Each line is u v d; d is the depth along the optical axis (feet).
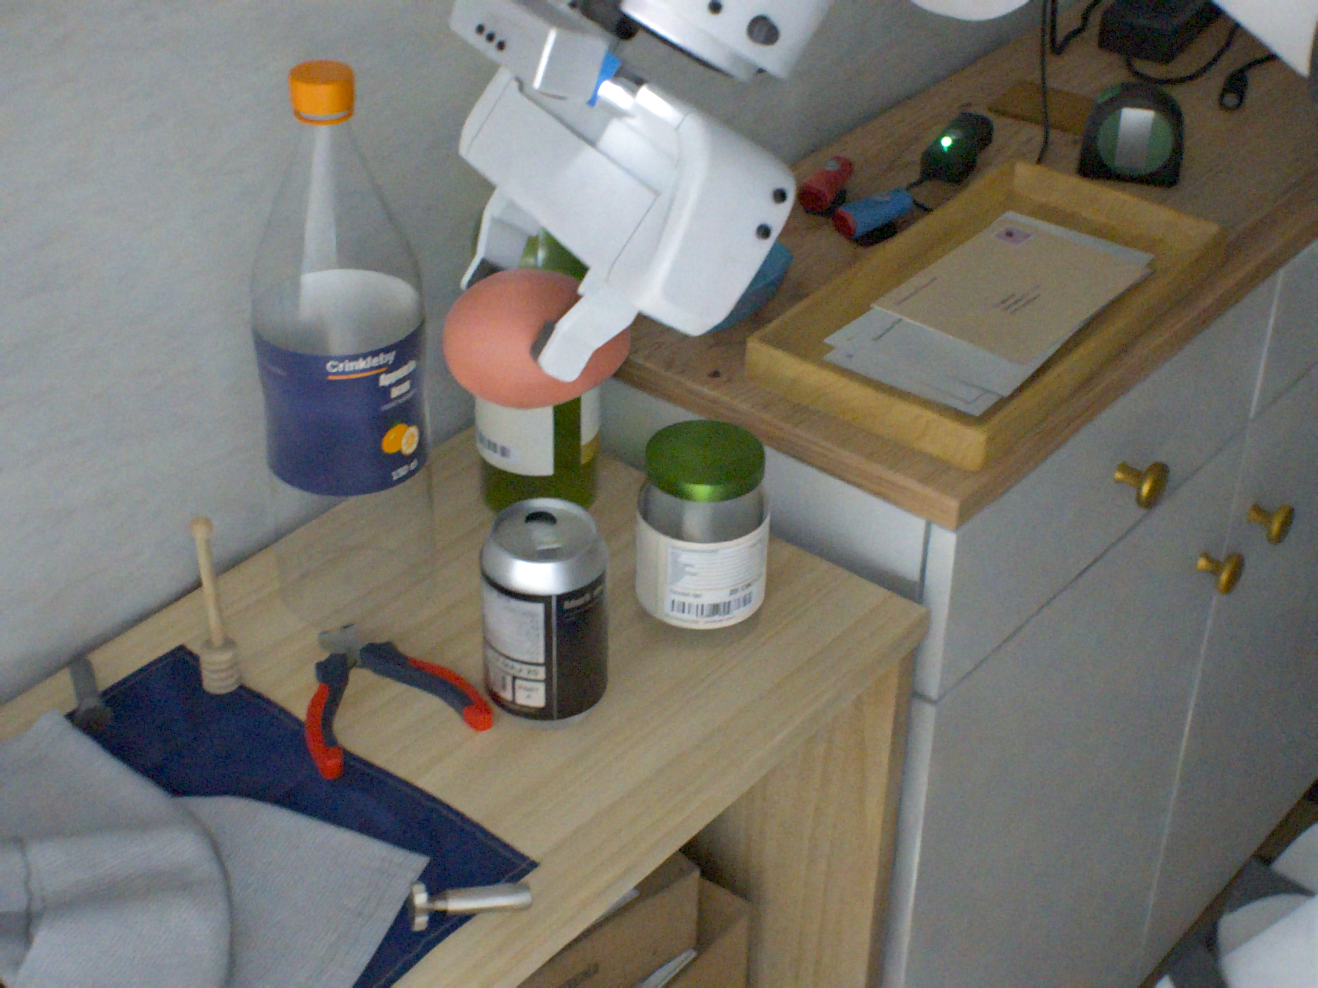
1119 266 4.766
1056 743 5.031
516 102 3.089
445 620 4.081
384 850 3.563
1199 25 5.869
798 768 4.478
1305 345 5.362
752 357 4.375
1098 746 5.278
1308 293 5.229
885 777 4.318
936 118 5.469
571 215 2.877
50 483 3.819
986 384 4.362
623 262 2.747
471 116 3.174
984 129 5.179
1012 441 4.224
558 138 2.969
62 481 3.840
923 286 4.676
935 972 4.973
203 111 3.771
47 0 3.427
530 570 3.619
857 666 3.993
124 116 3.638
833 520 4.322
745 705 3.896
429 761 3.758
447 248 4.430
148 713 3.843
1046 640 4.727
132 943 3.307
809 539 4.391
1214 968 2.376
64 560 3.916
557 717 3.781
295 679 3.932
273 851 3.555
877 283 4.709
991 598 4.392
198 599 4.119
